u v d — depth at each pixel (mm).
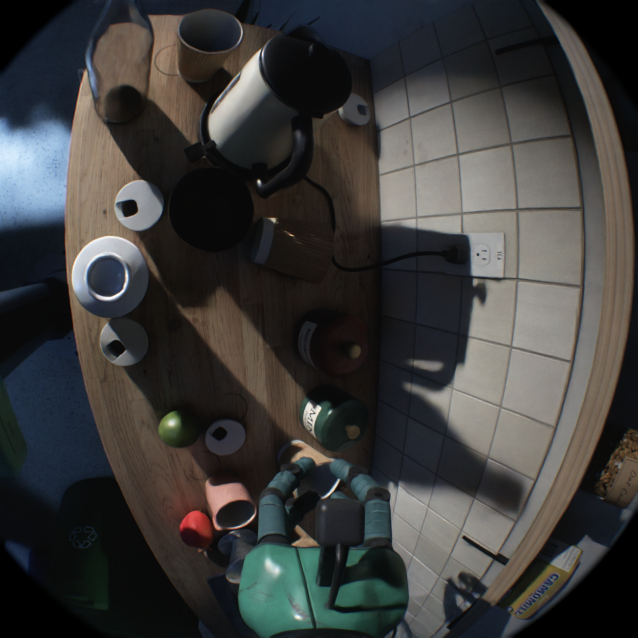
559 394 319
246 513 483
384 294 640
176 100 390
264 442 562
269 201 499
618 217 118
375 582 106
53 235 964
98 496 1020
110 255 305
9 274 872
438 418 531
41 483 981
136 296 340
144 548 887
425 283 537
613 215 121
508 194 364
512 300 385
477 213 420
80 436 1106
